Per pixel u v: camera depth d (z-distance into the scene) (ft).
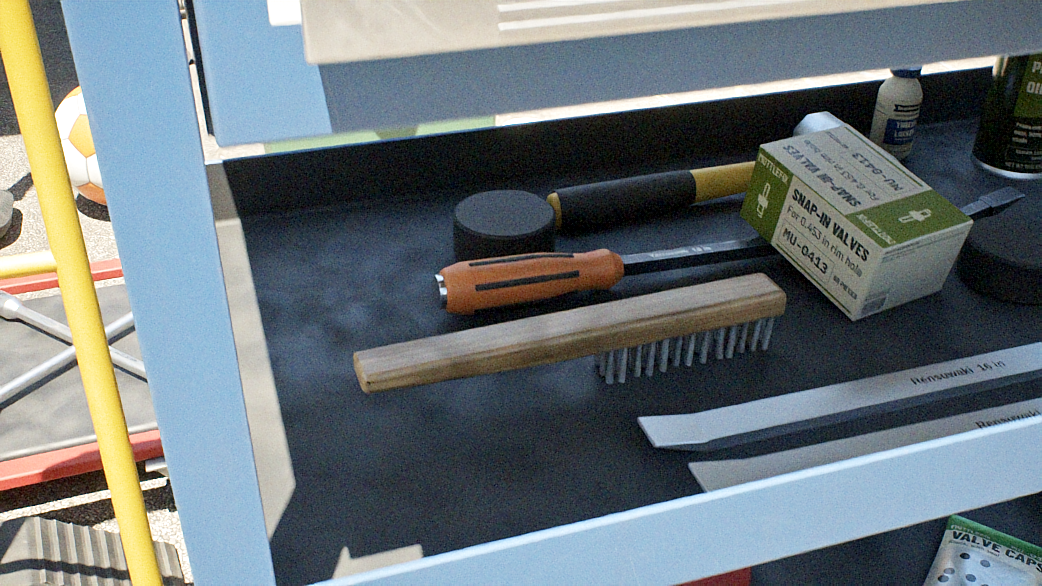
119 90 0.940
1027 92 2.650
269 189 2.518
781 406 1.905
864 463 1.575
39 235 5.596
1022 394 1.983
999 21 1.206
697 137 2.828
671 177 2.546
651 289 2.289
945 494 1.682
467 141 2.618
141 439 3.688
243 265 2.360
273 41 0.957
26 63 2.166
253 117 0.989
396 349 1.853
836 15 1.133
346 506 1.714
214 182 2.465
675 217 2.572
